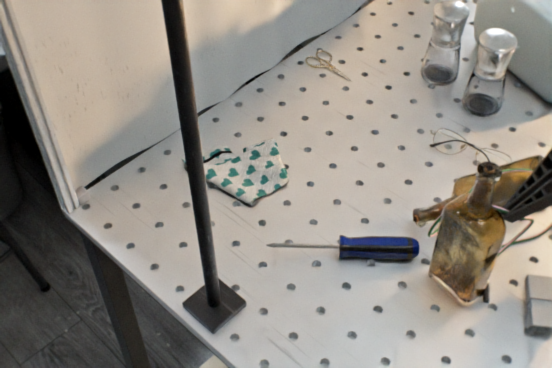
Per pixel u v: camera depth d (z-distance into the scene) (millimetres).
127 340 1275
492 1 1202
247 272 950
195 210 762
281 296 923
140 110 1063
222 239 990
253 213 1022
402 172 1073
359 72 1240
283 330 888
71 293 1966
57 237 2104
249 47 1186
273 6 1166
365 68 1248
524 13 1141
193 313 895
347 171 1076
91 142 1029
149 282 942
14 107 2146
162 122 1109
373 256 951
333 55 1275
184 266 959
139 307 1931
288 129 1143
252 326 893
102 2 911
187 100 646
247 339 880
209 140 1128
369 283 935
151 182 1067
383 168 1079
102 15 923
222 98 1191
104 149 1059
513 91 1198
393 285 932
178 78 627
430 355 861
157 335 1870
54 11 863
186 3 1023
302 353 866
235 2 1097
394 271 947
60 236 2106
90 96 982
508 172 1002
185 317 904
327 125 1148
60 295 1962
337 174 1072
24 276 2008
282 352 867
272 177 1057
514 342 871
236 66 1181
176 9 575
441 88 1207
